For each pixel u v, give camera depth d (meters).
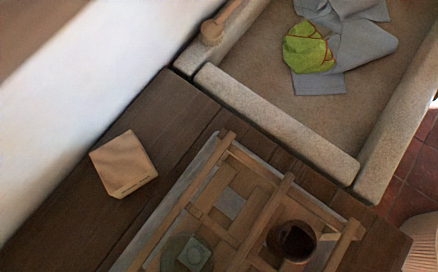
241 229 0.623
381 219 0.734
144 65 0.784
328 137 0.941
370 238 0.719
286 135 0.803
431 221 1.291
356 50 1.027
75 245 0.706
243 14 0.946
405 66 1.030
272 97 0.985
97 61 0.621
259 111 0.826
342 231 0.506
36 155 0.627
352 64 1.005
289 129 0.809
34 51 0.101
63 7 0.101
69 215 0.728
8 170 0.582
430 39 0.968
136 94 0.835
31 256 0.696
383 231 0.724
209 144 0.772
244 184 0.666
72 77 0.585
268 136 0.835
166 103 0.830
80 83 0.615
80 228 0.718
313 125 0.954
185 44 0.916
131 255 0.697
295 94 0.986
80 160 0.785
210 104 0.830
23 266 0.689
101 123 0.768
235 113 0.856
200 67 0.890
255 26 1.078
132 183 0.691
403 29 1.081
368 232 0.723
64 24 0.105
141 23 0.673
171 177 0.762
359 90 0.997
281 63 1.028
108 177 0.676
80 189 0.749
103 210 0.733
